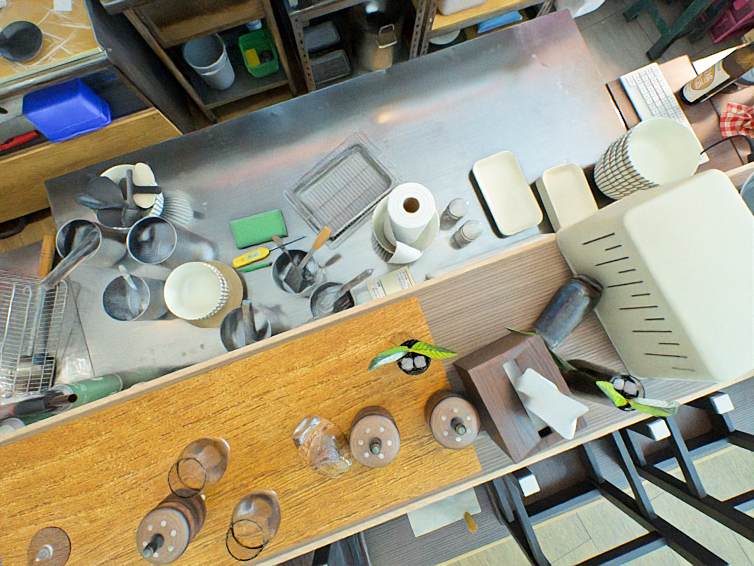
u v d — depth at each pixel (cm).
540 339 54.8
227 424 63.6
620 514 166.5
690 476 77.4
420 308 66.4
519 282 67.1
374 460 54.9
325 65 173.9
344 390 64.4
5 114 134.9
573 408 43.0
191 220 101.1
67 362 97.0
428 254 100.2
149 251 95.7
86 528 61.3
